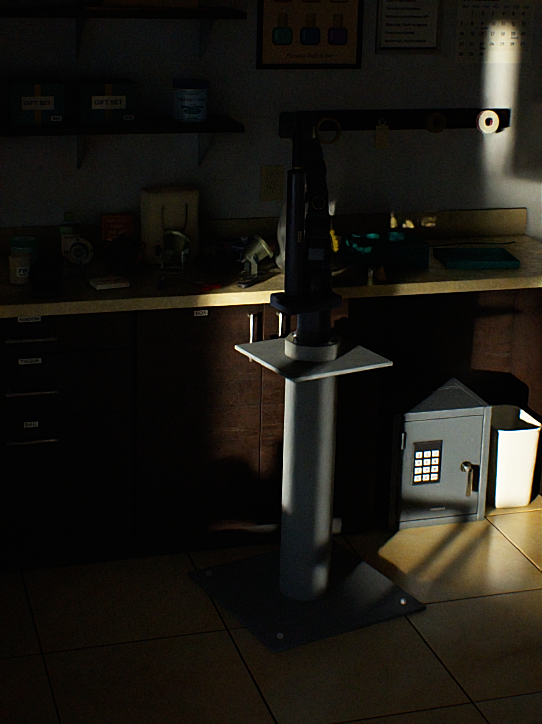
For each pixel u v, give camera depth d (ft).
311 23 15.363
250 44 15.229
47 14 13.718
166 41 14.939
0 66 14.472
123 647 12.820
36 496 13.832
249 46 15.231
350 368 12.947
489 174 16.494
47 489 13.849
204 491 14.379
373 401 14.729
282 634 12.987
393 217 16.183
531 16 16.164
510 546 15.129
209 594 13.831
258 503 14.621
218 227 15.559
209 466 14.329
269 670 12.508
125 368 13.795
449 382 16.175
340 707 11.961
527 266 15.235
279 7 15.209
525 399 16.741
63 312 13.329
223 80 15.234
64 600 13.650
